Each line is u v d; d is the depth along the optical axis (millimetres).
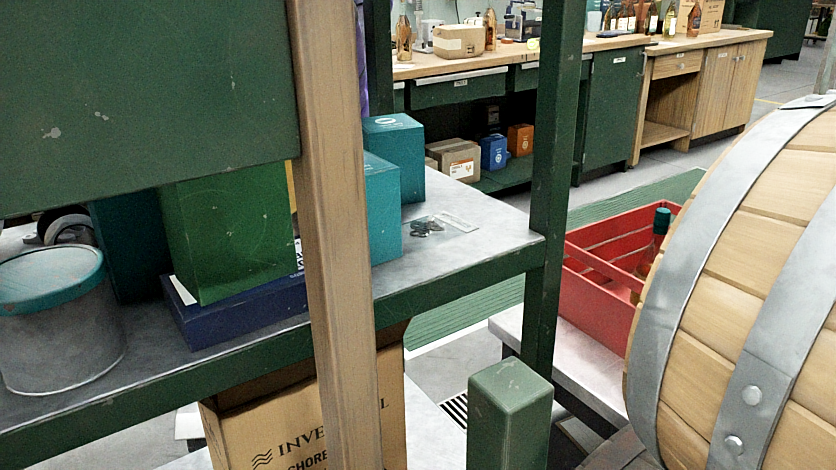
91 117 301
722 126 4226
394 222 651
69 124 296
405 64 2678
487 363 2050
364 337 446
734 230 388
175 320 554
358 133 382
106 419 474
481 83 2833
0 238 744
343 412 461
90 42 289
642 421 460
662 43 3668
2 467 441
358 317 436
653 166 3872
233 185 503
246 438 733
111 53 296
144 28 300
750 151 415
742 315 365
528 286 765
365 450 491
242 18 326
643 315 434
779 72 6719
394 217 648
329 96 361
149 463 1671
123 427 485
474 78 2799
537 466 463
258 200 524
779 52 7095
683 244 414
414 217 774
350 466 487
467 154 3132
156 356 513
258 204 525
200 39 317
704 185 424
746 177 400
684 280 404
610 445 829
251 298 533
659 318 419
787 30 7023
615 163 3753
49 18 277
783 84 6121
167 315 573
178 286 555
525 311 784
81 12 283
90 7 284
